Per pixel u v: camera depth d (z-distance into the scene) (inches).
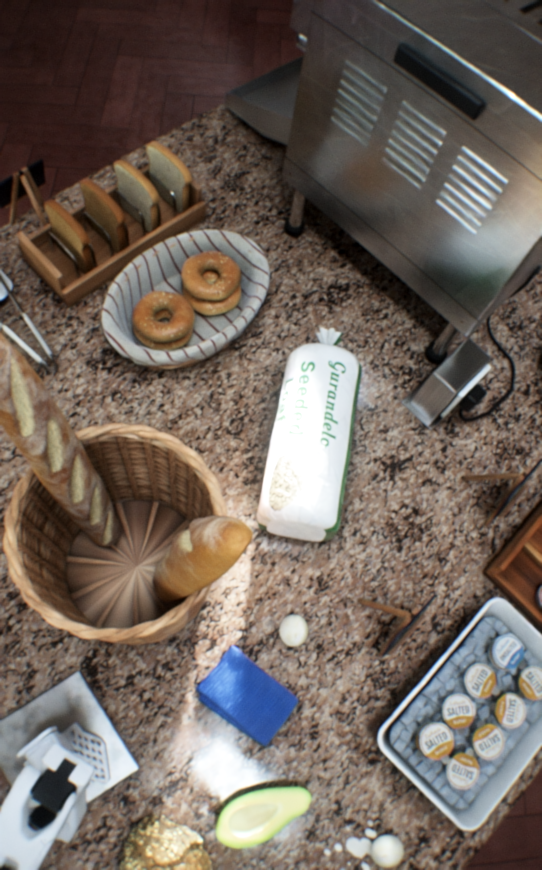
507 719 31.76
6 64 98.46
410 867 30.19
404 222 34.87
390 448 39.54
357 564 36.33
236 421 38.81
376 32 27.54
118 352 39.55
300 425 33.95
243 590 34.86
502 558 35.71
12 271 40.85
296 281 43.58
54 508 29.38
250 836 28.94
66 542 33.29
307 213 46.20
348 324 42.76
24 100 95.40
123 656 32.59
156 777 30.45
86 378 38.55
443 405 38.21
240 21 110.53
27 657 31.84
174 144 47.26
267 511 32.60
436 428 40.55
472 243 32.14
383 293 44.22
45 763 21.97
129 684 32.08
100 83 98.97
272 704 32.26
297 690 33.14
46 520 29.04
